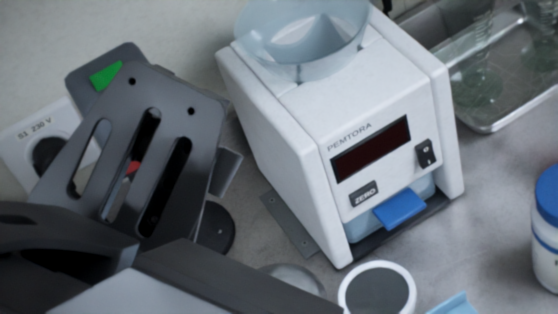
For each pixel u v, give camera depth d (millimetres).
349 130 704
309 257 838
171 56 851
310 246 843
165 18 821
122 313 180
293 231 861
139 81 306
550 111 887
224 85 905
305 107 727
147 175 306
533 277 764
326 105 722
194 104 302
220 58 799
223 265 201
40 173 809
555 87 872
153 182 306
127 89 307
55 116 812
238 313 176
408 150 757
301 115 721
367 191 756
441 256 803
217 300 179
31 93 798
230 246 871
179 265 187
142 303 179
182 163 319
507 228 805
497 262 783
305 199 768
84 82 660
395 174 768
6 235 219
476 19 823
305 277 805
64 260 249
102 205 312
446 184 821
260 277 203
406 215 787
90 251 242
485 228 811
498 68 942
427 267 799
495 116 864
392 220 787
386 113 714
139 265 182
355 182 747
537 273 752
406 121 730
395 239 829
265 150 823
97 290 181
